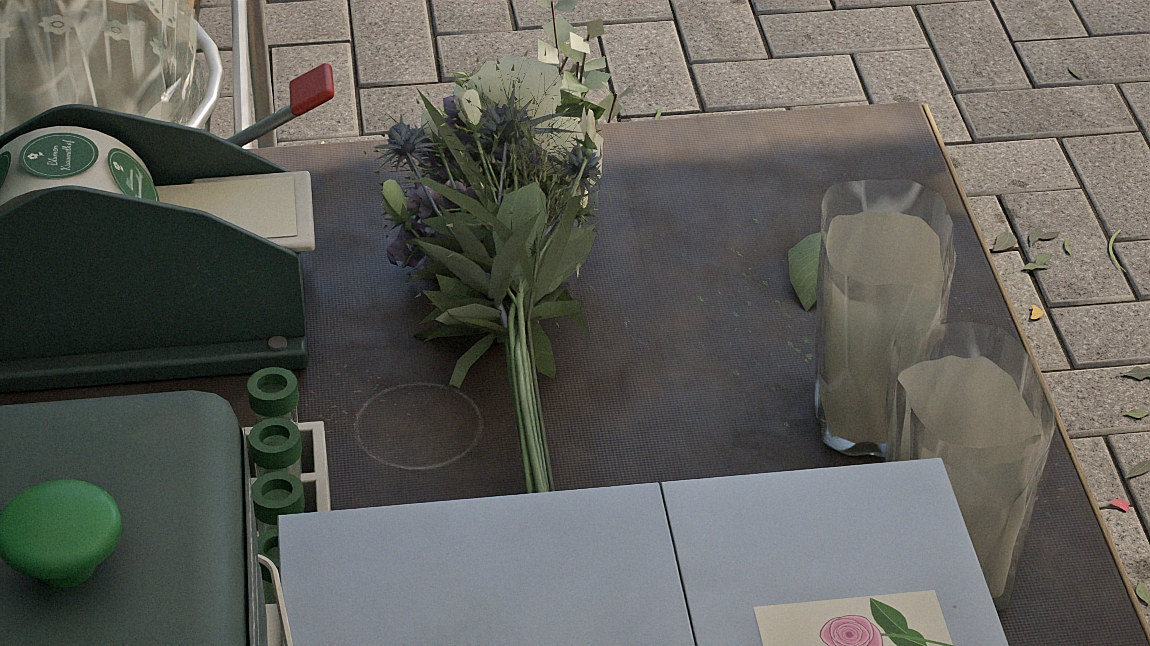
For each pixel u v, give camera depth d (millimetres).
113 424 679
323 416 1217
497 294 1200
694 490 996
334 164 1388
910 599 947
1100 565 1136
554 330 1271
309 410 1221
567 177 1247
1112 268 2761
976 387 1105
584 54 2078
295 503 1035
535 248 1213
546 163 1277
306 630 934
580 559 965
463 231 1218
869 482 1000
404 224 1279
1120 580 1129
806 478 1002
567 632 934
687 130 1416
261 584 738
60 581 627
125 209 1177
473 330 1233
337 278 1305
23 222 1174
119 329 1225
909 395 1103
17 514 622
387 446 1200
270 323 1236
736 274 1309
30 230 1178
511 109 1252
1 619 620
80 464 666
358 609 943
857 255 1196
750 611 943
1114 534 2421
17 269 1192
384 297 1293
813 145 1404
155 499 655
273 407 1088
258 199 1240
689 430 1210
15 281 1197
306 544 971
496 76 1253
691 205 1358
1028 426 1071
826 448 1200
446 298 1218
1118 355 2639
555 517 984
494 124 1257
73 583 629
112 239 1188
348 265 1314
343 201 1360
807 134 1413
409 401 1227
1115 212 2847
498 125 1257
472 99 1246
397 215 1278
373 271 1310
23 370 1223
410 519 982
